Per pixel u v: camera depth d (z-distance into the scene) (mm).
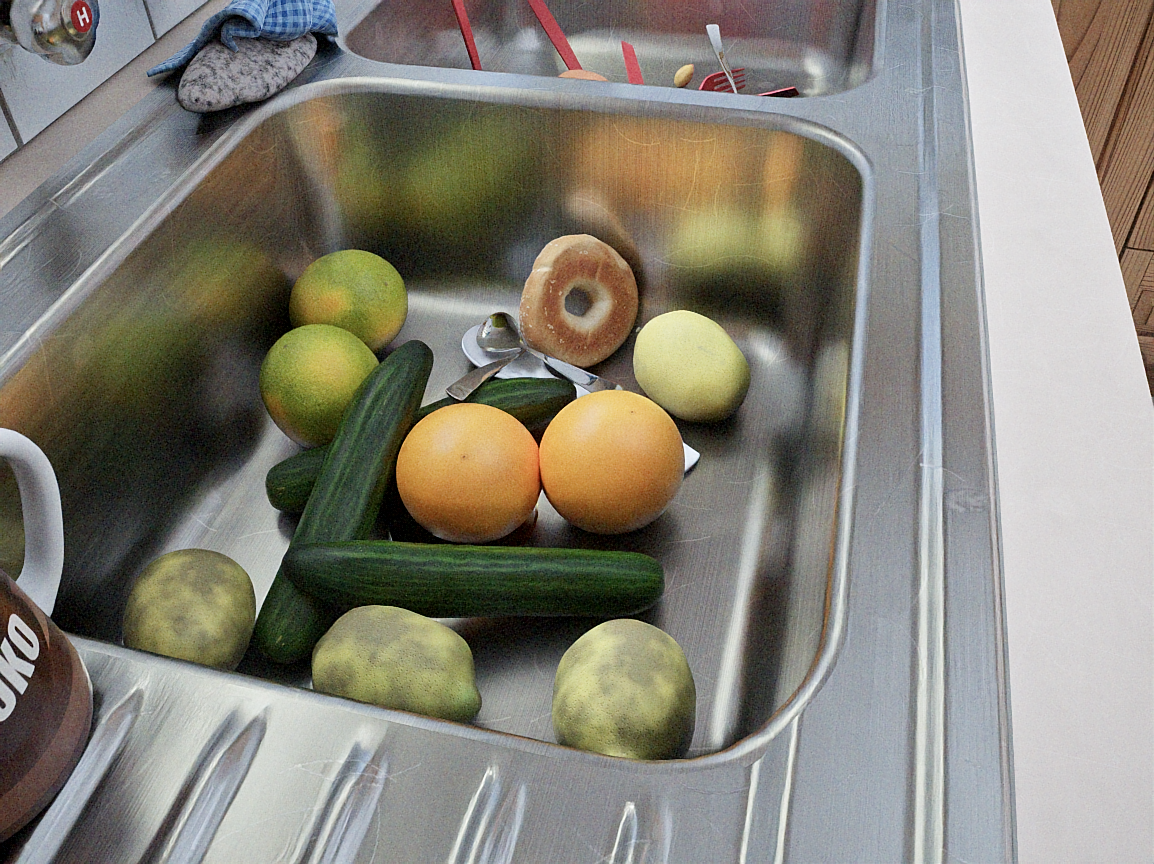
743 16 986
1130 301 1518
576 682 448
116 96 638
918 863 278
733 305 685
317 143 662
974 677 316
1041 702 313
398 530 584
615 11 1014
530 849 293
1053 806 289
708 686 503
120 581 534
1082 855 278
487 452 528
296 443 634
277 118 633
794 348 667
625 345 696
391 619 467
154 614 471
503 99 630
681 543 571
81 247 514
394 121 658
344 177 684
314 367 573
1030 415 407
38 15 495
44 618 303
